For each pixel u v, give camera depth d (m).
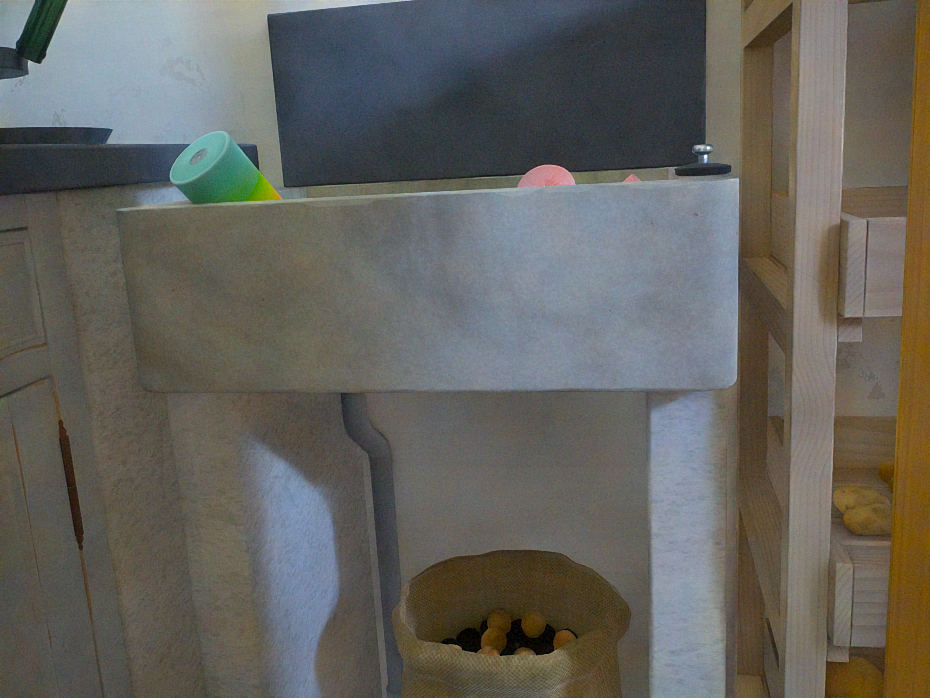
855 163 1.061
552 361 0.740
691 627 0.821
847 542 0.912
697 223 0.693
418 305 0.752
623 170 1.069
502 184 1.100
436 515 1.271
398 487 1.273
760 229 1.062
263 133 1.196
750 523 1.014
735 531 1.190
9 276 0.766
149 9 1.189
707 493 0.790
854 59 1.037
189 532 0.905
